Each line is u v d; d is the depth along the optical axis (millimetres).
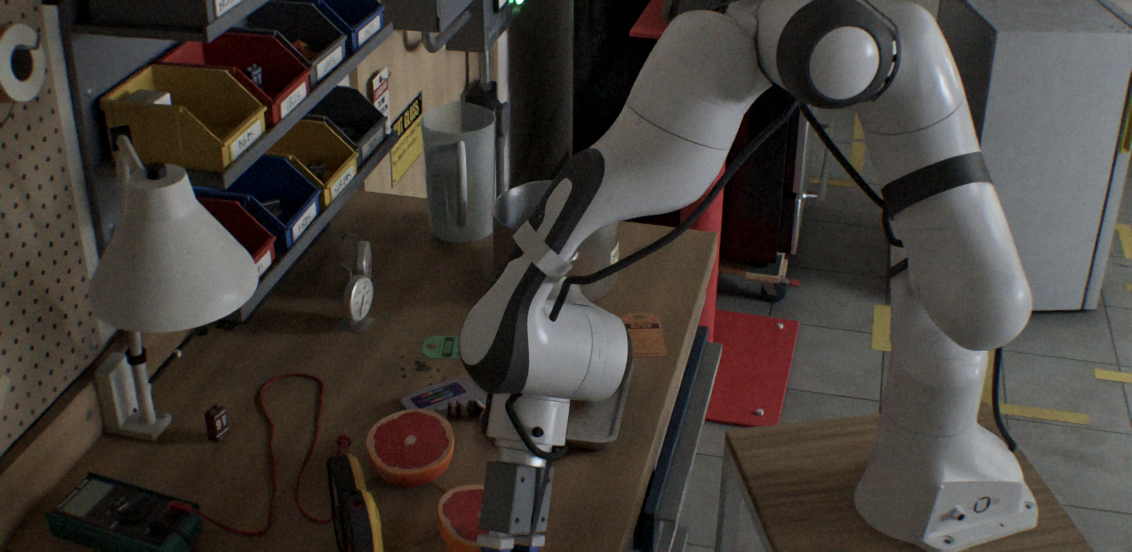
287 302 1997
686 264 2105
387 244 2162
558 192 1245
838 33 1136
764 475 1601
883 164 1298
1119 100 3389
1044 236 3582
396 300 2004
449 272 2080
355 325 1937
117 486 1539
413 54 2767
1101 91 3375
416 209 2274
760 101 3419
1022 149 3449
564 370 1285
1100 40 3304
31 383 1535
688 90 1193
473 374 1280
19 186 1466
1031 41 3300
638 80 1234
